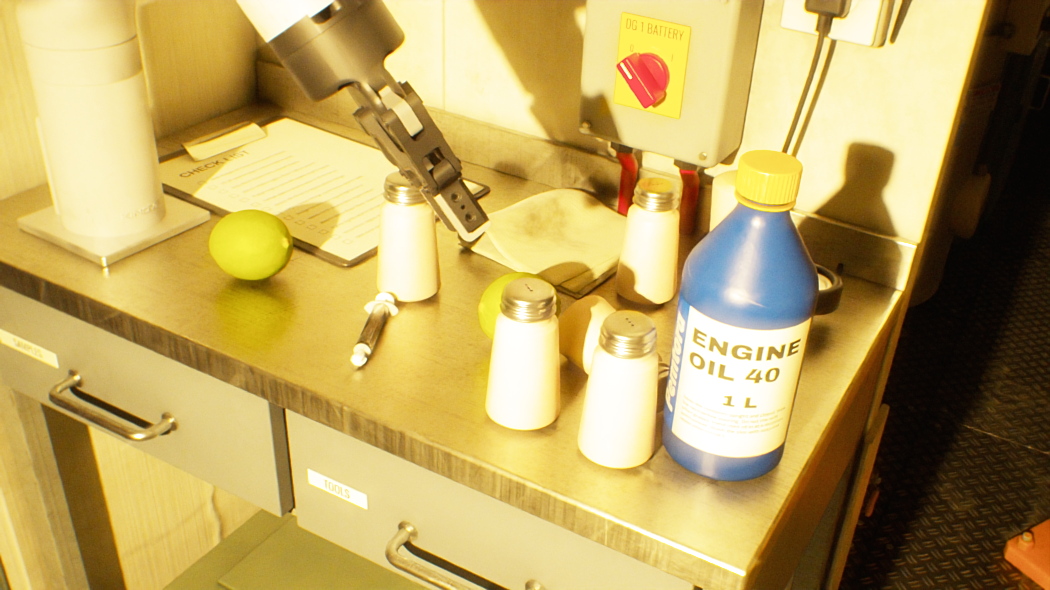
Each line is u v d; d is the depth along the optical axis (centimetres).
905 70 91.1
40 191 102.7
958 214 223.7
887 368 107.5
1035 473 220.9
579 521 70.9
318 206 103.8
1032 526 206.2
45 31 83.8
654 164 107.3
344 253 96.0
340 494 84.3
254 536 142.0
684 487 72.4
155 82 113.8
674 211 90.3
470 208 66.8
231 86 124.0
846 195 98.9
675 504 70.8
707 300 66.3
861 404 99.2
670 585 71.2
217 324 85.1
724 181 91.0
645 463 74.3
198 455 92.0
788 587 124.9
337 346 83.8
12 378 101.6
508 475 72.3
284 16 60.8
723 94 92.4
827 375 85.9
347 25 61.5
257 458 87.9
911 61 90.5
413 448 75.7
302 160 112.9
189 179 106.7
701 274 66.7
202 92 120.3
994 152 276.2
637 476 73.0
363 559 139.2
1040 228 328.1
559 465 73.4
